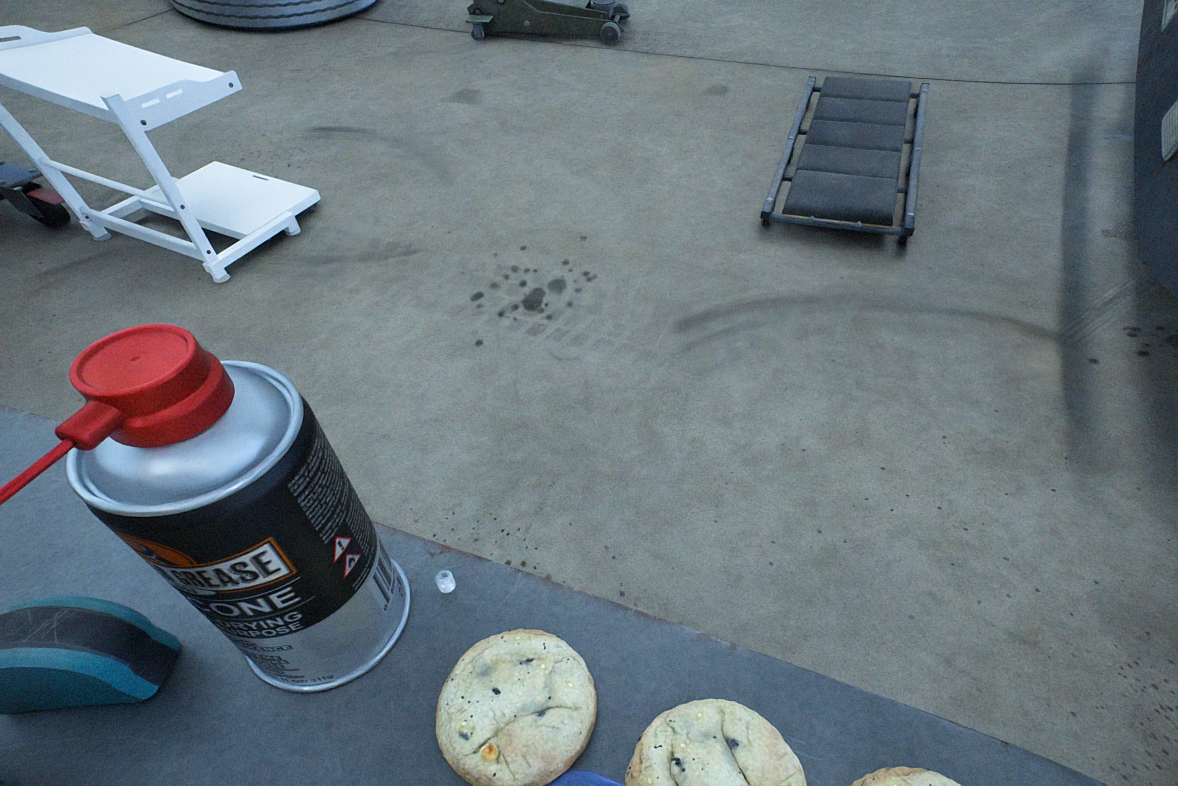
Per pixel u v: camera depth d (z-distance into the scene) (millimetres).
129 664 415
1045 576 1394
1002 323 1907
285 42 3535
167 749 416
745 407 1734
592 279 2125
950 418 1683
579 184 2514
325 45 3501
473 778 384
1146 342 1831
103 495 304
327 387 1843
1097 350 1820
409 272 2185
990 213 2268
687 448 1650
